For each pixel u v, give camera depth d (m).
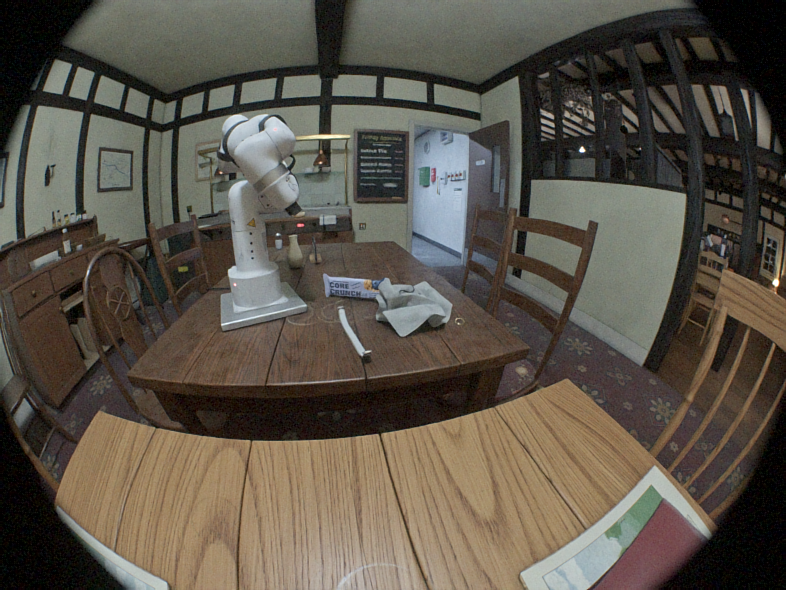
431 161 4.994
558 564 0.070
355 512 0.154
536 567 0.076
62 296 0.723
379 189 3.052
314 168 2.794
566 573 0.057
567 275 0.631
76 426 0.379
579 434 0.210
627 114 2.299
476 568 0.093
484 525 0.134
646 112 0.886
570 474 0.162
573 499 0.133
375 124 2.772
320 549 0.113
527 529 0.119
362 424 1.043
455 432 0.247
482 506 0.154
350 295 0.600
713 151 1.157
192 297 2.343
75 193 0.803
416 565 0.103
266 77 2.205
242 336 0.424
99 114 0.780
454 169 4.054
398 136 2.874
